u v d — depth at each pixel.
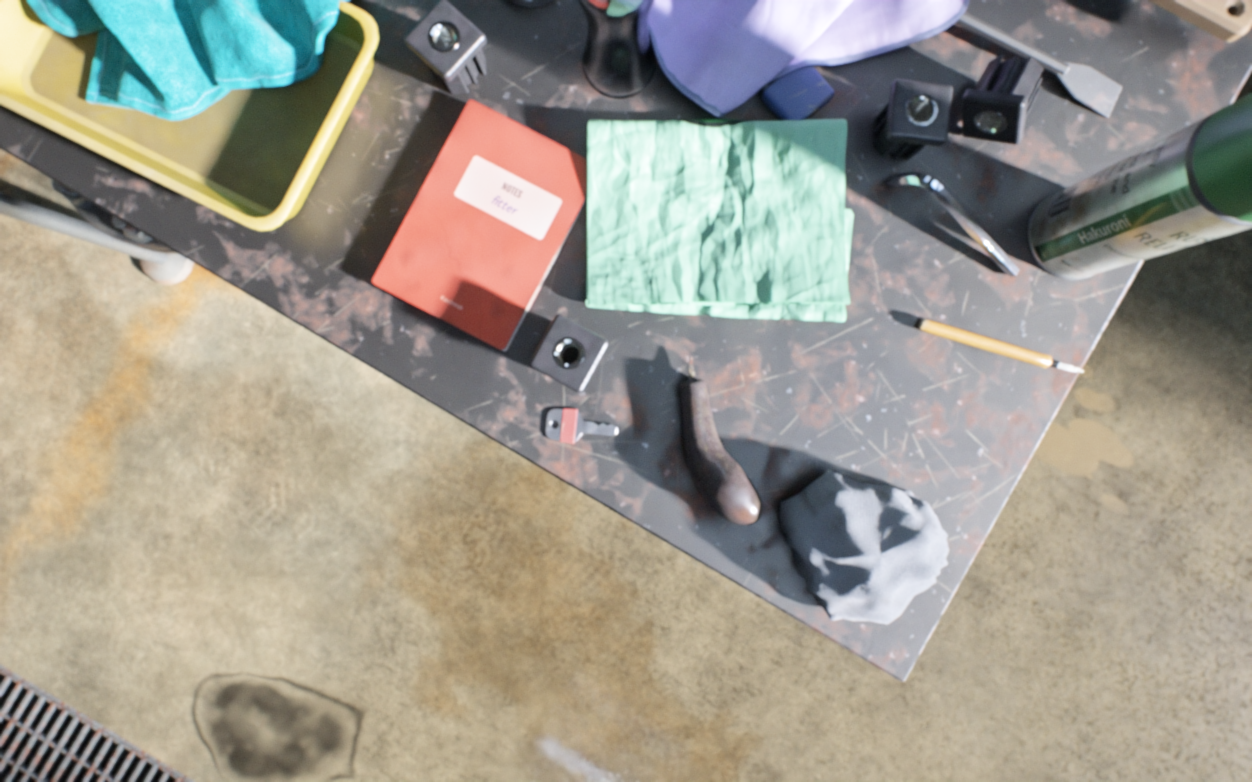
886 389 0.515
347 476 1.226
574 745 1.213
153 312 1.233
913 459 0.513
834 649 1.221
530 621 1.219
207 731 1.209
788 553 0.511
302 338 1.233
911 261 0.518
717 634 1.221
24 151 0.517
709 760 1.213
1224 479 1.236
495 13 0.522
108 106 0.514
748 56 0.489
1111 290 0.519
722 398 0.514
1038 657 1.223
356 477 1.226
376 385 1.231
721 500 0.481
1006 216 0.520
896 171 0.521
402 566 1.221
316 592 1.219
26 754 1.213
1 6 0.486
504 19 0.522
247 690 1.210
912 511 0.476
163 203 0.516
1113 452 1.235
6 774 1.234
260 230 0.516
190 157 0.513
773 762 1.214
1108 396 1.238
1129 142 0.523
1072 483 1.234
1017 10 0.525
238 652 1.214
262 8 0.502
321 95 0.515
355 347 0.513
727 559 0.510
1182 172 0.374
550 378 0.514
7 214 0.912
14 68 0.507
